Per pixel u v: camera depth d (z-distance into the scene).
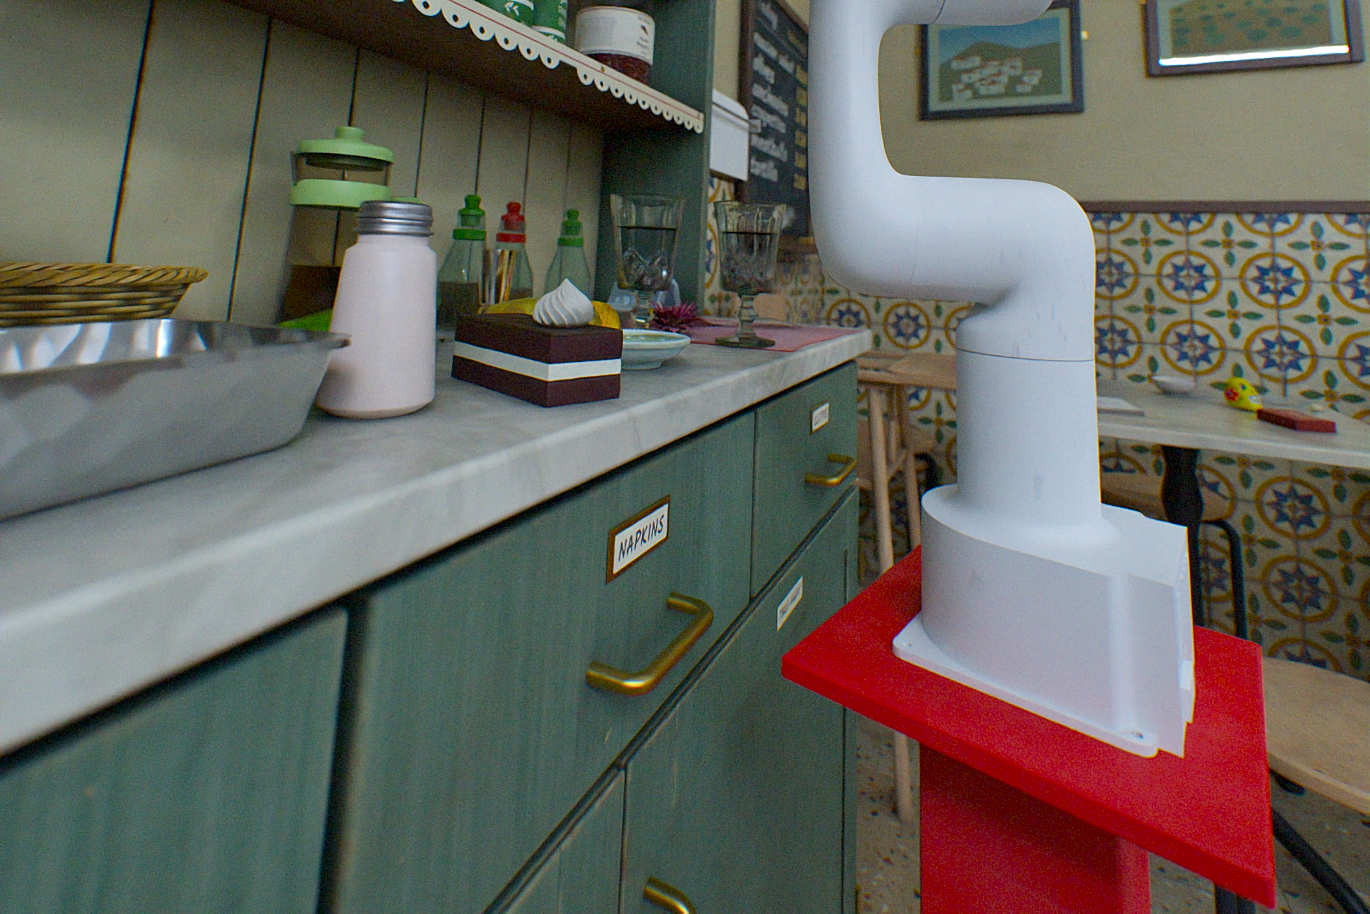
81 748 0.169
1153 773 0.308
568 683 0.344
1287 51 1.951
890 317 2.328
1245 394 1.333
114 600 0.166
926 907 0.378
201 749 0.193
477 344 0.439
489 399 0.393
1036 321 0.398
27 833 0.160
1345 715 0.858
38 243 0.496
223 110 0.613
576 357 0.392
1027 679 0.353
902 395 1.662
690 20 1.126
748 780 0.560
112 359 0.310
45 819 0.162
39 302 0.372
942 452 2.196
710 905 0.491
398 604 0.254
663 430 0.414
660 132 1.119
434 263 0.367
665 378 0.488
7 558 0.176
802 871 0.678
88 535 0.192
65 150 0.511
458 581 0.280
